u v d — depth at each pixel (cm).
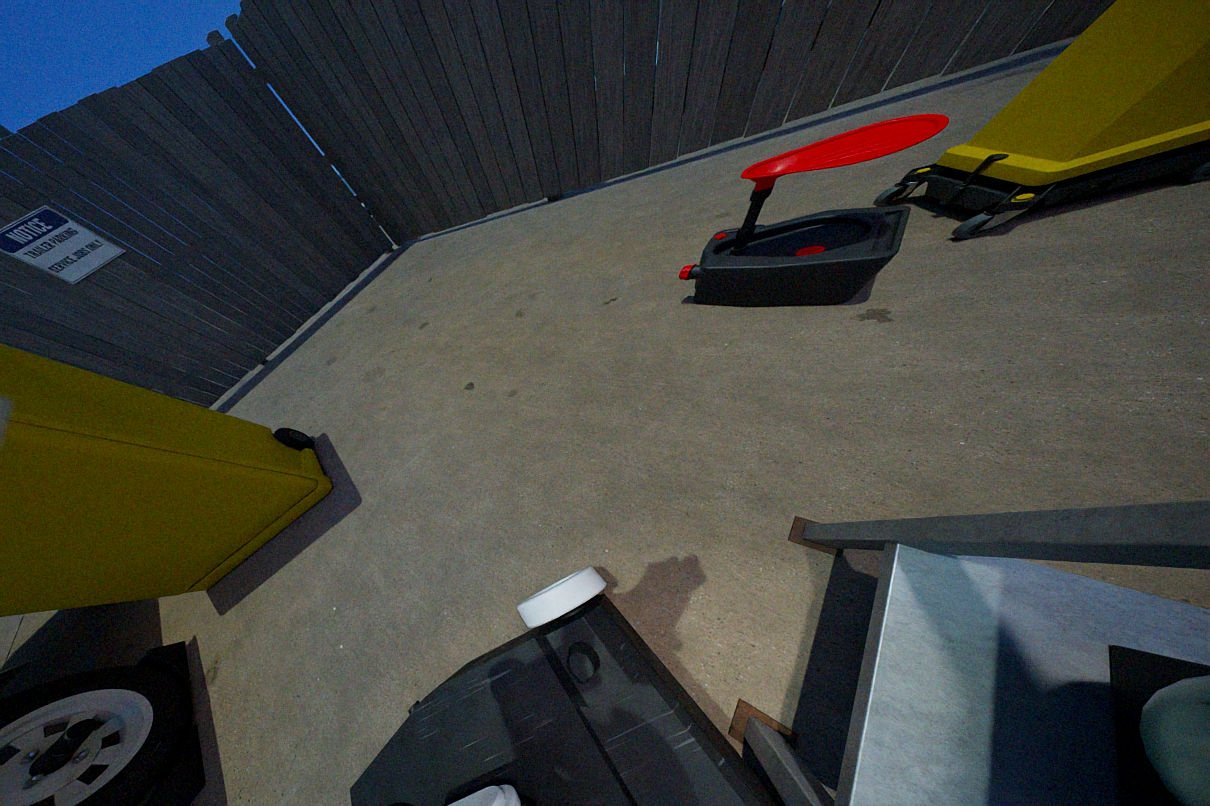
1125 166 59.7
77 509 71.5
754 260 77.0
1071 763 24.3
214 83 192.3
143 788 67.2
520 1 127.8
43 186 161.8
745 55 117.3
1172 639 25.5
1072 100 57.3
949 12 94.1
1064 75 57.7
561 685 44.0
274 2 163.8
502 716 44.8
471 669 50.3
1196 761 17.9
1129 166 58.7
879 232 67.3
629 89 139.3
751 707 44.4
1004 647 28.5
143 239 194.4
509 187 209.3
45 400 69.9
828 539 46.1
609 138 159.9
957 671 28.8
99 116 166.5
